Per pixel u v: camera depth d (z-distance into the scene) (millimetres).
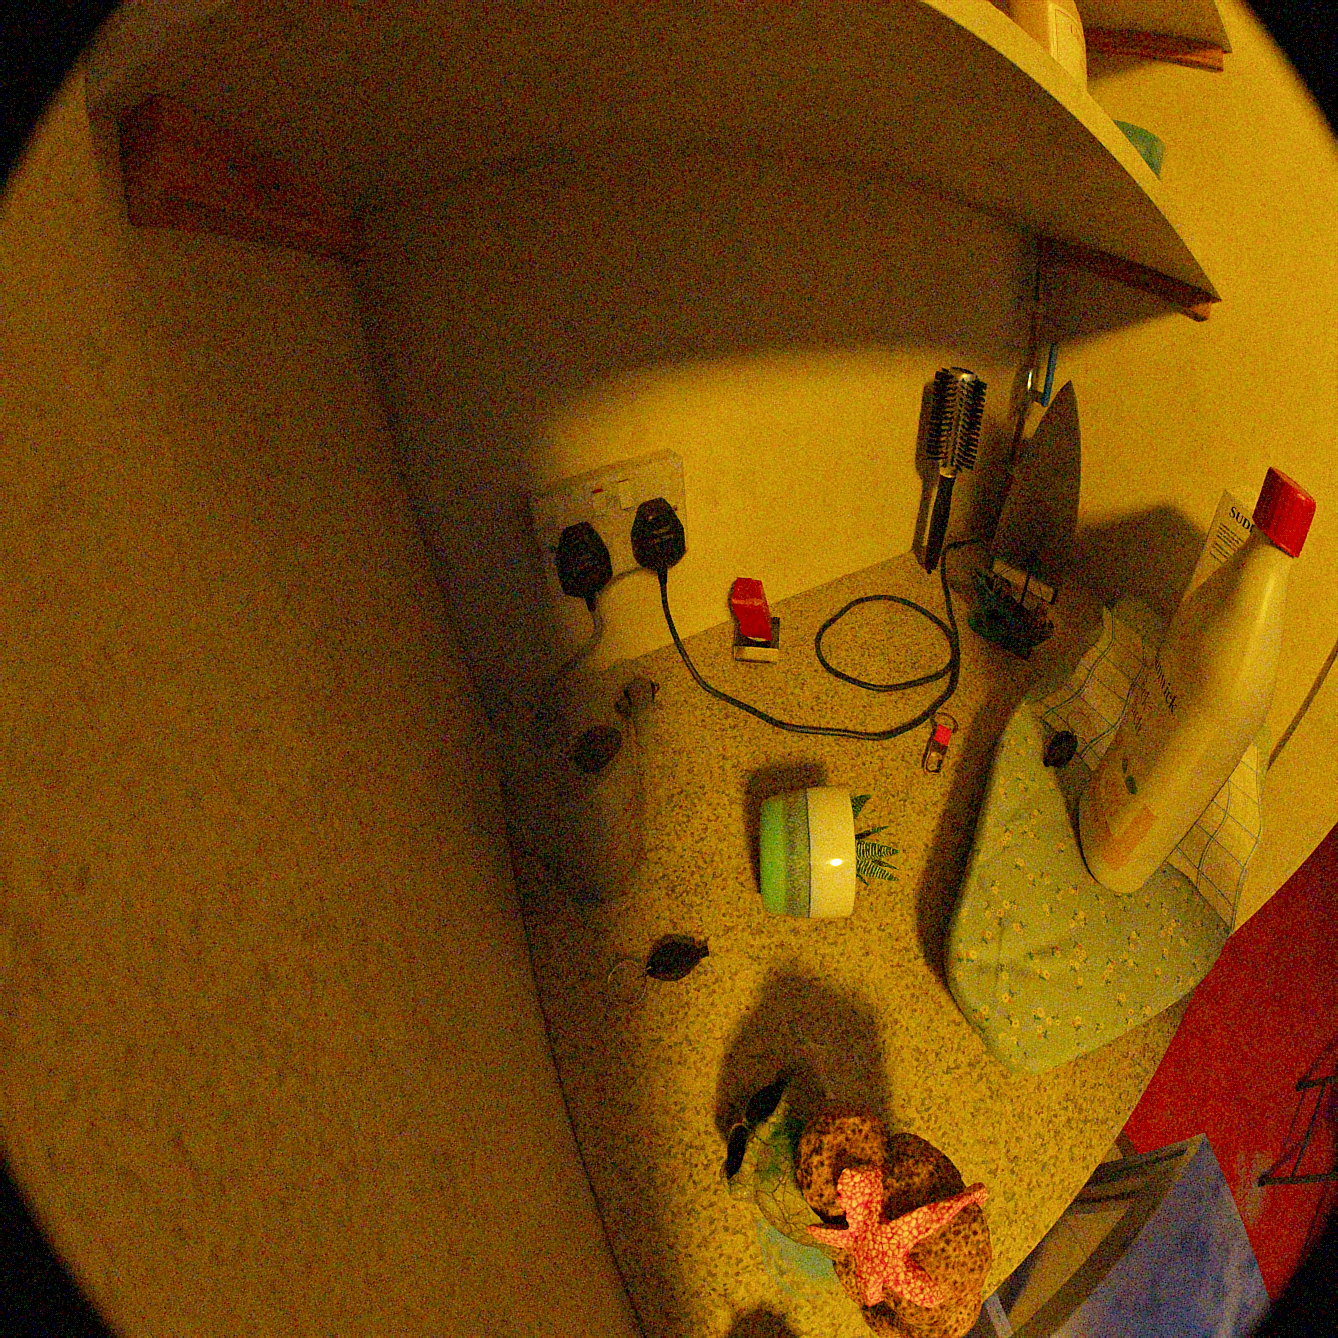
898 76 120
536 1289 103
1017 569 568
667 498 424
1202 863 225
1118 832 225
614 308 343
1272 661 117
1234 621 135
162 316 55
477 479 371
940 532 561
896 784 397
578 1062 270
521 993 267
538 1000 299
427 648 303
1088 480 526
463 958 196
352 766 148
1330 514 168
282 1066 61
